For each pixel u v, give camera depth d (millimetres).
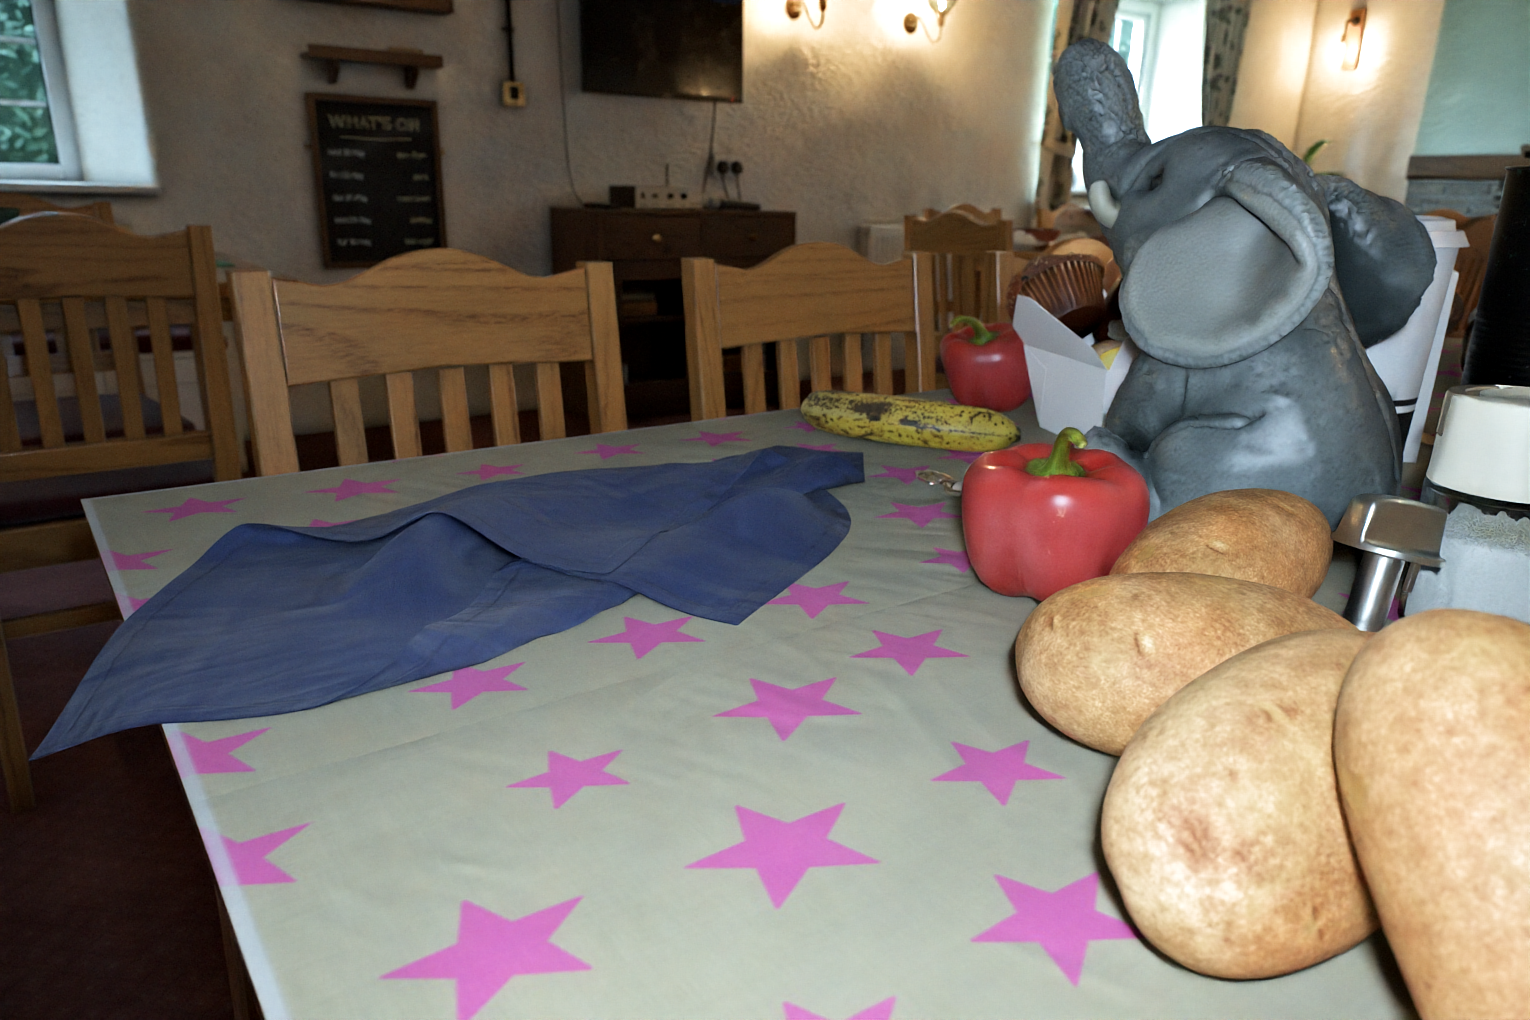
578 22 4100
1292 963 251
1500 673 217
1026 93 5566
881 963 269
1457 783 209
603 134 4267
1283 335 516
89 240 1471
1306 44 6896
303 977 261
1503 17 5863
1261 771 253
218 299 1587
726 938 277
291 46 3562
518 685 409
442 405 1030
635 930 279
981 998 259
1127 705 336
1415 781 215
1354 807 231
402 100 3774
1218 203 542
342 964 265
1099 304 795
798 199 4896
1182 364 553
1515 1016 193
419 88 3825
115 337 1538
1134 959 273
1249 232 532
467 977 262
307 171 3681
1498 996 195
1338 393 530
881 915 287
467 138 3963
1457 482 440
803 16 4675
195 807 328
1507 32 5858
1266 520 427
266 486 655
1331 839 250
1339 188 574
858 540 583
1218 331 537
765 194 4785
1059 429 833
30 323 1474
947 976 265
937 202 5394
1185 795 252
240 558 528
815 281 1275
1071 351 778
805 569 534
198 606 473
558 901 289
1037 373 844
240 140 3545
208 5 3403
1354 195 571
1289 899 245
